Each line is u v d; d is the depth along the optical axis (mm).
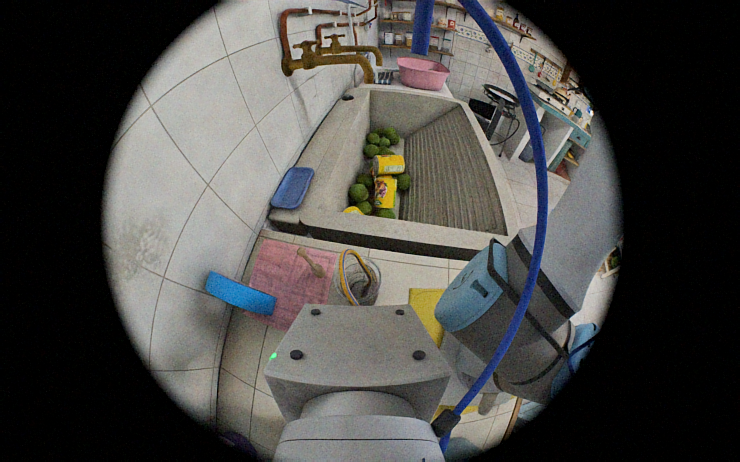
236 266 296
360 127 675
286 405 51
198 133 169
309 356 67
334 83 601
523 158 1746
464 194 491
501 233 357
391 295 293
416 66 915
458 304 110
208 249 225
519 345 79
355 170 706
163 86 83
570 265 60
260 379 212
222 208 250
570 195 69
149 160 104
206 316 209
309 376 54
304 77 394
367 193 640
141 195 101
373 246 402
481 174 465
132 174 83
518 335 79
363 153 812
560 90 826
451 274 303
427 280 302
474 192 468
